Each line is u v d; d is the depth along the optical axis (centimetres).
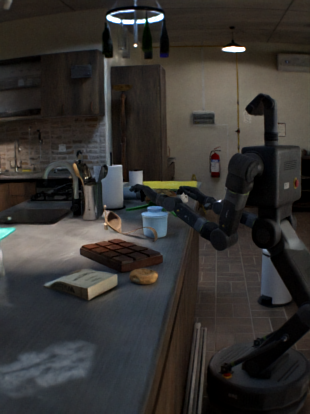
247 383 193.3
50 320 109.5
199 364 259.3
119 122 526.8
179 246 177.3
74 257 164.7
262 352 189.5
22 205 278.6
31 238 193.8
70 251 172.8
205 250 509.3
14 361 87.9
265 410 191.7
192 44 722.8
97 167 261.4
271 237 184.7
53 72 478.2
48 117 498.9
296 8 466.6
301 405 199.6
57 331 103.3
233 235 190.1
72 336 100.9
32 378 81.6
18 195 473.4
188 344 246.1
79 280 127.8
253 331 302.0
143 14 526.0
